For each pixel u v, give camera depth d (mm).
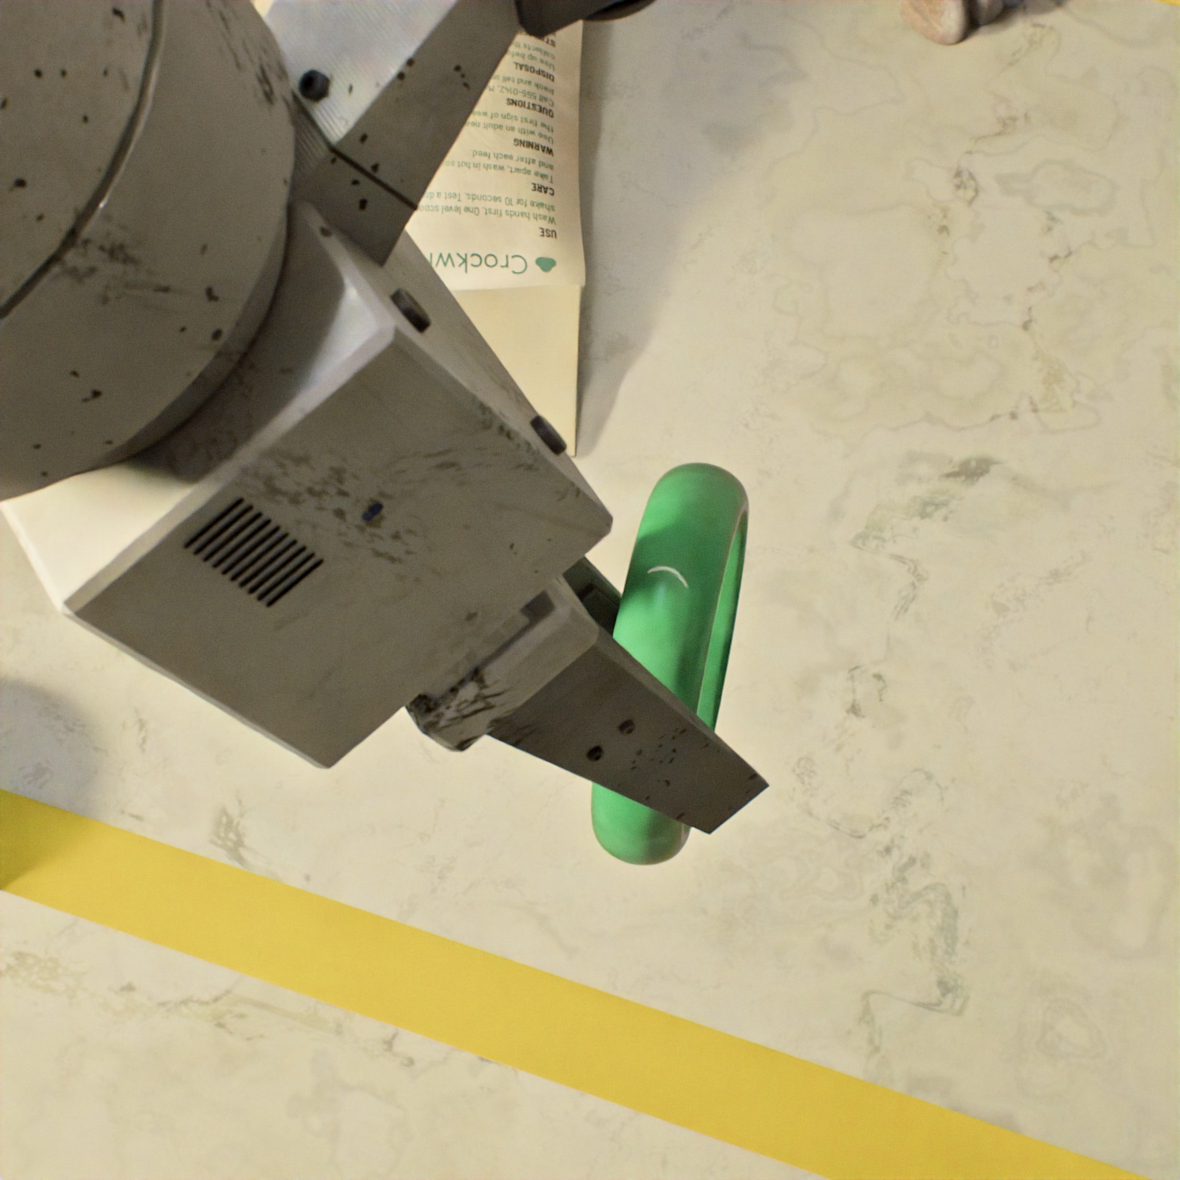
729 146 902
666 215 884
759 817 743
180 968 720
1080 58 922
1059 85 915
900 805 745
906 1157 682
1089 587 788
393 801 750
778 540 801
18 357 310
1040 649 775
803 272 867
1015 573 792
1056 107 909
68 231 304
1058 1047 699
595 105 916
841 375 840
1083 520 803
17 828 748
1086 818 740
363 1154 686
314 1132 690
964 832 739
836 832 740
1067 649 775
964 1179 678
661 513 495
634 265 871
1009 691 766
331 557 362
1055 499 808
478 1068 700
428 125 352
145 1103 697
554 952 720
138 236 311
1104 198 882
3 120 291
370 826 745
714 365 844
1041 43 928
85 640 786
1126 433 822
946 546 798
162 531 344
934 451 820
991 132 902
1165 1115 687
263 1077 700
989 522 803
